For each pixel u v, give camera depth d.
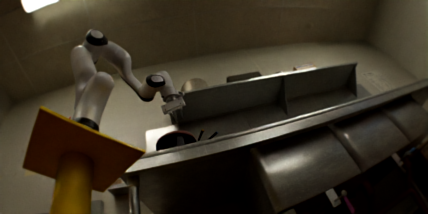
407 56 2.405
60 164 0.479
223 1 2.204
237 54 2.661
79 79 0.766
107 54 0.961
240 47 2.723
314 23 2.724
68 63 2.127
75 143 0.495
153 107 1.960
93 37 0.843
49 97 2.176
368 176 0.868
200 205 1.141
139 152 0.596
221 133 1.700
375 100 0.927
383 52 2.859
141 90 1.076
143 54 2.397
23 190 1.245
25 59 1.854
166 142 0.990
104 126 1.790
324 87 2.015
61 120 0.429
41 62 1.972
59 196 0.405
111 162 0.594
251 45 2.745
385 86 2.134
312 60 2.551
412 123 0.862
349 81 2.031
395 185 1.213
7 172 1.351
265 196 0.736
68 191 0.424
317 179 0.700
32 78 2.050
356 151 0.778
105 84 0.729
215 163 0.828
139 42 2.273
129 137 1.692
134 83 1.093
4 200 1.146
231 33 2.536
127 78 1.068
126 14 1.992
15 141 1.637
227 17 2.364
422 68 2.179
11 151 1.536
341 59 2.596
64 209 0.386
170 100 1.077
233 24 2.452
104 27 2.005
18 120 1.879
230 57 2.606
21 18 1.537
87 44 0.856
